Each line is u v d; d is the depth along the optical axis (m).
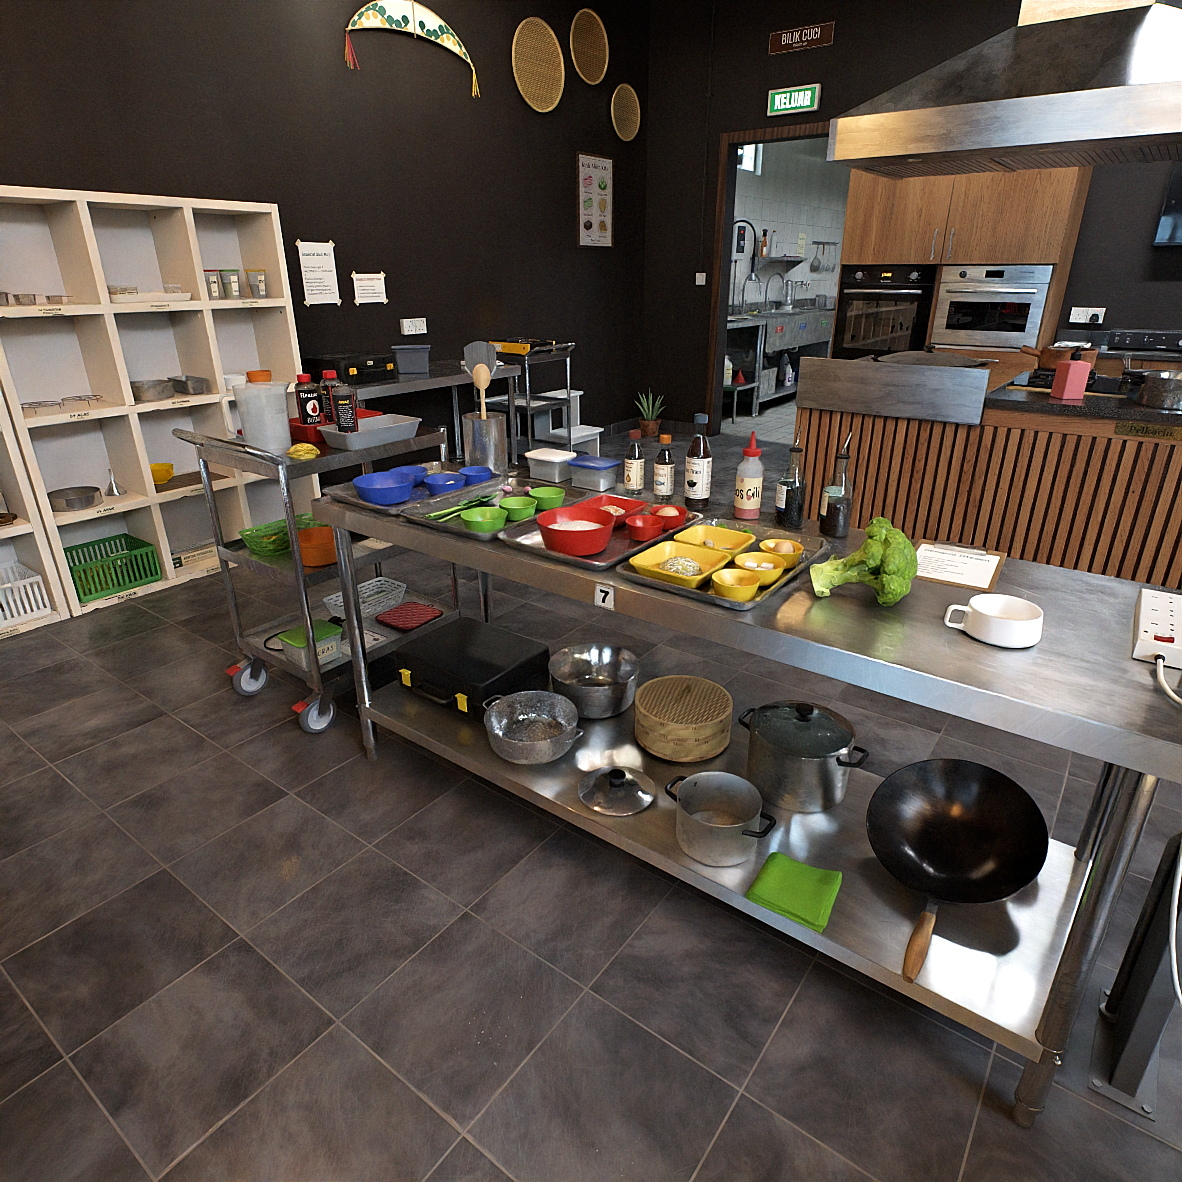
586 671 2.242
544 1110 1.300
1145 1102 1.306
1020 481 2.811
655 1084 1.341
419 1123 1.280
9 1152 1.239
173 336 3.501
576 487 2.017
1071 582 1.402
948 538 3.042
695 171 5.835
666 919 1.680
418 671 2.129
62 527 3.318
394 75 4.102
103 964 1.574
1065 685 1.057
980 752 2.257
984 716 1.056
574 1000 1.495
